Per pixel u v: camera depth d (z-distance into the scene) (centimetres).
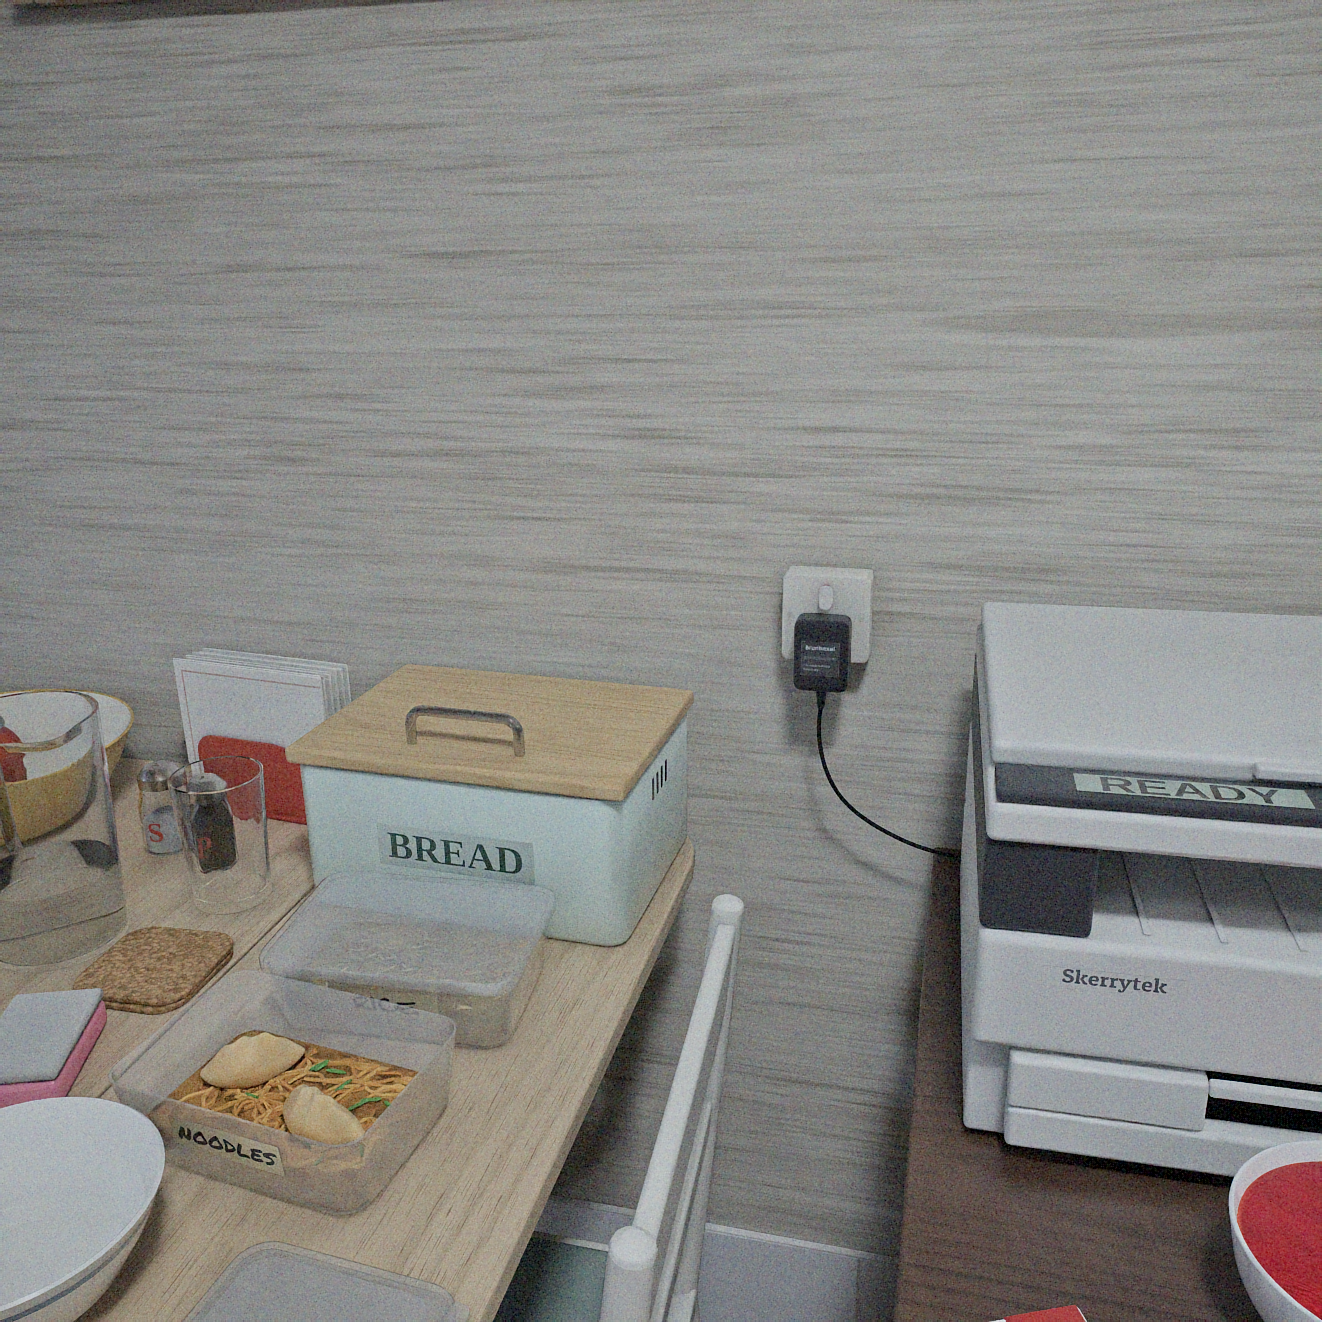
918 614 103.9
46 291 114.7
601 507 107.9
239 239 108.2
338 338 108.9
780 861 114.9
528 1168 70.7
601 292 101.8
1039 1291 63.0
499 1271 63.8
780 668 108.6
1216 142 87.5
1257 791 64.1
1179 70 86.7
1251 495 94.4
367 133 102.4
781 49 92.5
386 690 105.3
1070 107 89.0
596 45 95.7
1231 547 96.0
